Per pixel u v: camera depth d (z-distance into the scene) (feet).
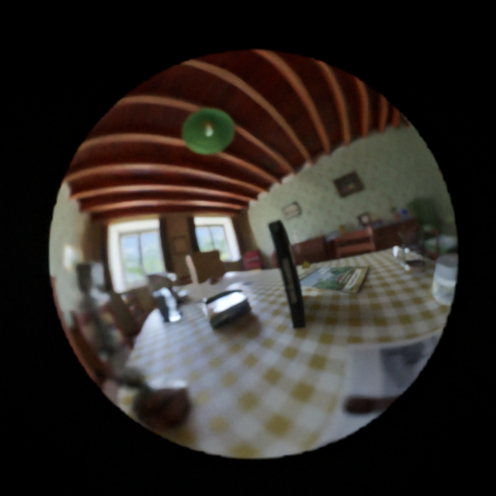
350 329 0.345
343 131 2.281
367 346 0.198
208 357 0.427
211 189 5.852
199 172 4.052
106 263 2.815
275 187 7.549
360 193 3.675
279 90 1.075
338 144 3.412
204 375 0.299
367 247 1.946
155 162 2.467
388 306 0.295
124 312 3.182
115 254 3.705
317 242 4.893
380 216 3.173
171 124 1.515
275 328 0.602
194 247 7.252
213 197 7.369
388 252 0.864
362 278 0.694
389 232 2.356
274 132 3.080
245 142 3.473
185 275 6.613
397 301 0.268
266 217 8.864
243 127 2.531
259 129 2.861
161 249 5.640
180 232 6.874
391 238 2.323
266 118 2.331
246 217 10.673
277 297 1.081
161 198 4.704
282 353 0.387
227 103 1.489
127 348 1.973
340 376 0.164
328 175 4.646
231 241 10.612
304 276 1.416
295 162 5.348
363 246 2.056
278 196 7.573
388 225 2.339
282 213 7.688
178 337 0.627
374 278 0.608
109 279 2.812
